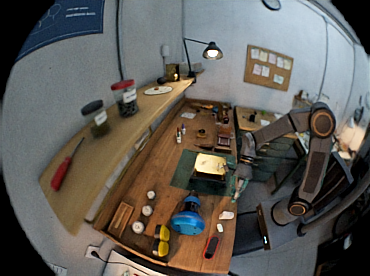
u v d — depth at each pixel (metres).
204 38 1.025
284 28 0.665
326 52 0.541
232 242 0.382
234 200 0.431
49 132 0.179
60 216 0.088
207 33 0.980
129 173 0.610
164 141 0.930
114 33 0.315
